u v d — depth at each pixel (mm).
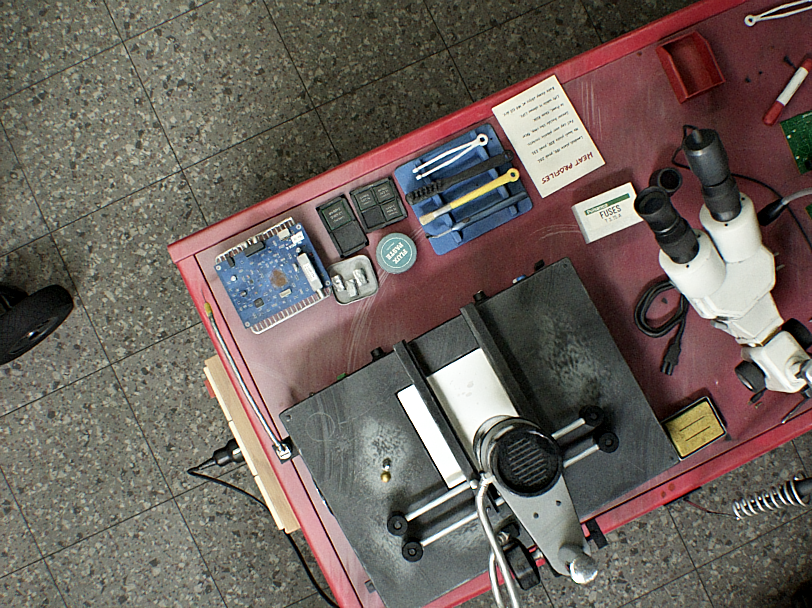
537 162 1638
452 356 1533
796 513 2442
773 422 1640
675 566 2430
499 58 2454
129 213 2417
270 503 1691
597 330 1541
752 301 1382
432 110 2445
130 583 2391
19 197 2410
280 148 2432
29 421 2395
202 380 2410
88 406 2401
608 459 1535
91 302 2408
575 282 1542
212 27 2436
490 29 2455
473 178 1634
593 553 2425
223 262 1590
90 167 2418
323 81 2440
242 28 2438
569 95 1646
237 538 2402
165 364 2409
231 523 2402
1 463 2390
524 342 1537
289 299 1591
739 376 1496
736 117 1654
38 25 2424
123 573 2391
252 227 1626
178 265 1624
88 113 2421
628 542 2428
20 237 2408
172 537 2397
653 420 1539
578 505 1532
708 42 1656
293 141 2433
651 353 1638
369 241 1630
